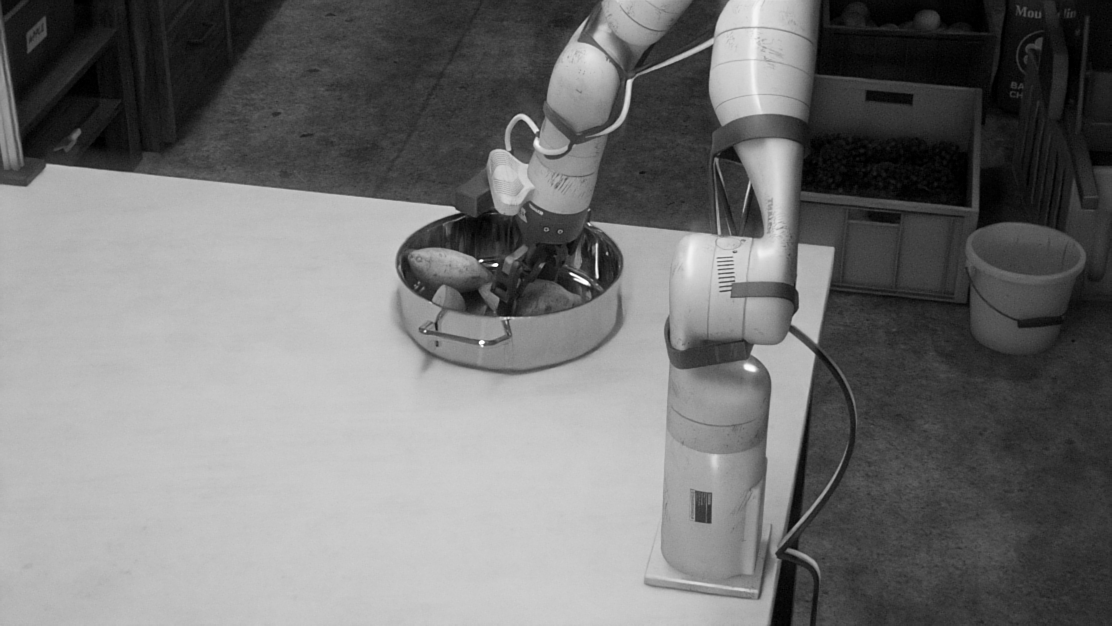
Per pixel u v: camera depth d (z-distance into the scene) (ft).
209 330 7.122
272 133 14.948
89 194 8.057
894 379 11.963
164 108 14.508
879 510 10.790
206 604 5.764
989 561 10.401
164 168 14.412
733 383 5.528
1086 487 10.993
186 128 15.015
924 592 10.170
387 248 7.672
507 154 6.773
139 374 6.859
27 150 13.176
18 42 12.594
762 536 6.011
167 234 7.760
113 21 13.762
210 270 7.509
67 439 6.506
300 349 7.012
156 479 6.311
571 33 16.722
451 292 7.024
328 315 7.221
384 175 14.338
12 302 7.287
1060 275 11.849
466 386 6.807
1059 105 12.819
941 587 10.207
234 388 6.785
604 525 6.114
